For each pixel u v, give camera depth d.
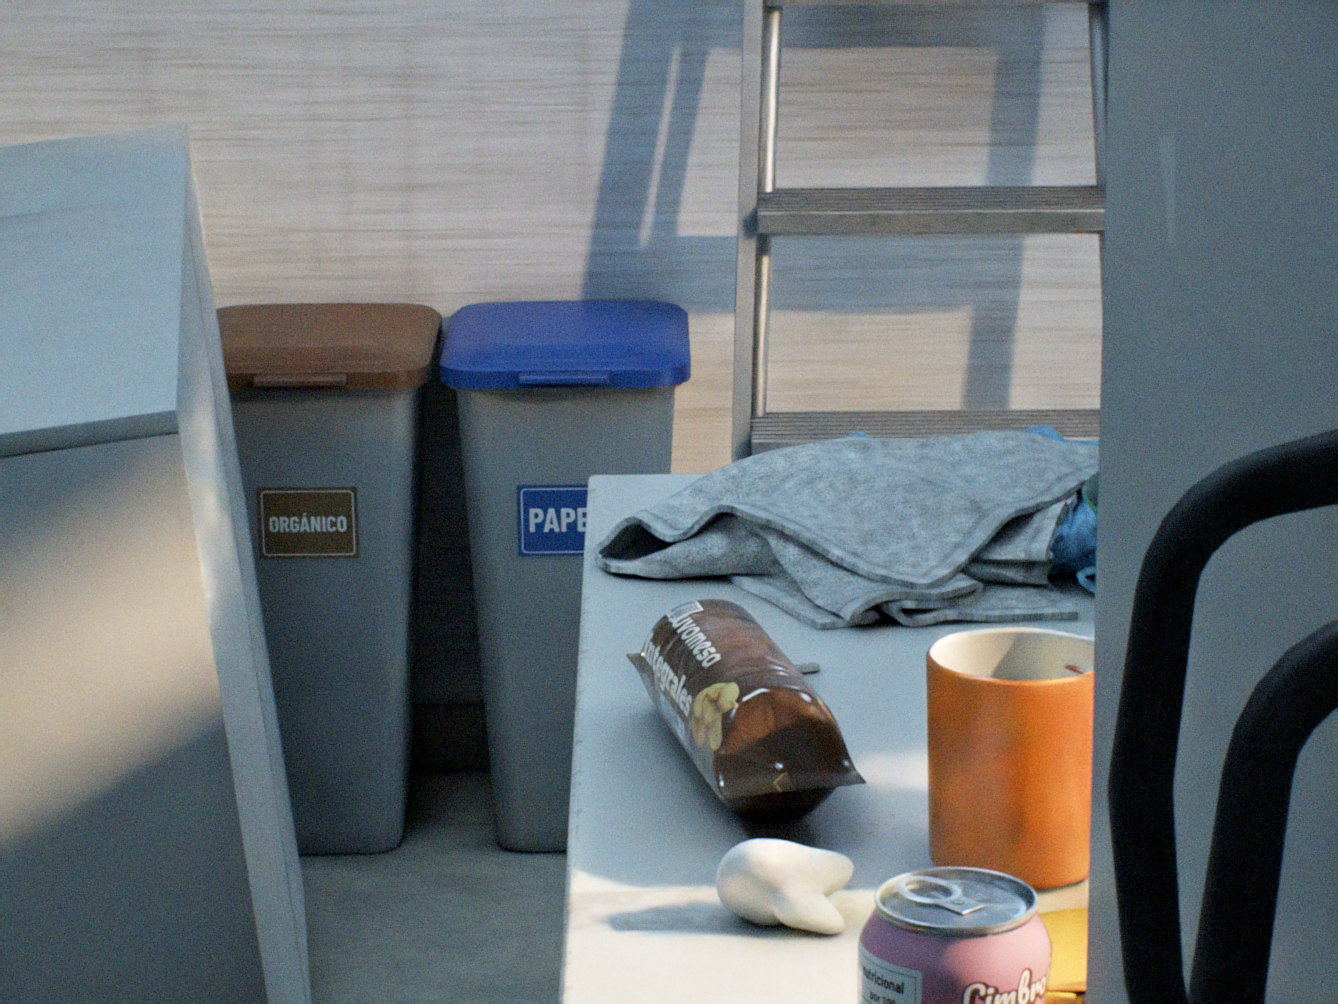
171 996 2.220
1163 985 0.614
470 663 3.830
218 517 2.599
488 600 3.517
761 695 1.546
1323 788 0.655
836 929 1.434
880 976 1.155
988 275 3.721
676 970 1.404
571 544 3.494
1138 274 0.896
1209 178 0.781
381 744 3.563
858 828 1.559
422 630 3.820
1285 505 0.591
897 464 2.020
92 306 2.450
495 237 3.707
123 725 2.170
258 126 3.674
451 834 3.659
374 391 3.434
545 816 3.589
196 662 2.165
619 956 1.418
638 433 3.458
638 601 1.904
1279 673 0.504
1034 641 1.526
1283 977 0.699
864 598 1.851
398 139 3.679
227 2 3.640
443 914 3.442
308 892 3.502
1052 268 3.719
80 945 2.203
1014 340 3.740
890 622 1.862
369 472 3.469
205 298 3.038
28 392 2.211
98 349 2.311
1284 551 0.693
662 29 3.650
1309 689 0.502
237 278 3.717
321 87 3.664
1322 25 0.649
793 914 1.431
